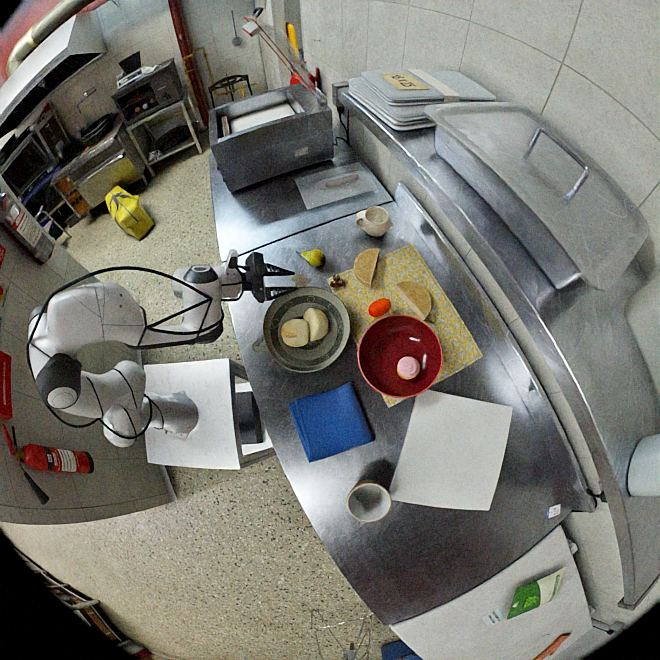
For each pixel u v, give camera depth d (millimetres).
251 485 1201
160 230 2088
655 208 233
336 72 1090
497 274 290
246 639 468
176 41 1776
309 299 794
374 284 865
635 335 229
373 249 898
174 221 2138
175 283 563
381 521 526
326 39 1004
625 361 214
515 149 293
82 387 331
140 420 514
